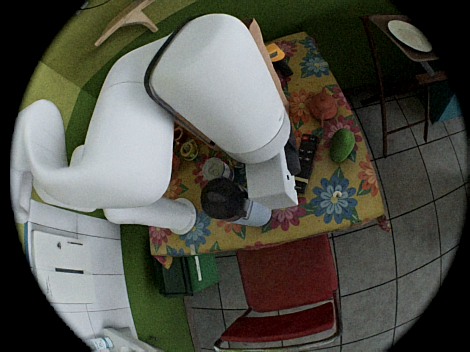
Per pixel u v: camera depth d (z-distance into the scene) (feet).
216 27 0.326
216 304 4.254
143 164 0.398
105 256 2.838
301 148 1.938
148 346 1.808
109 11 1.769
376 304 2.934
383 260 3.208
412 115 3.642
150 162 0.412
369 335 2.691
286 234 1.847
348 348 2.763
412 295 2.586
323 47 3.102
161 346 2.980
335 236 3.790
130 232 3.617
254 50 0.373
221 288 4.339
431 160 3.213
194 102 0.383
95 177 0.352
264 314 3.800
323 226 1.739
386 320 2.661
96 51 2.356
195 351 3.733
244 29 0.342
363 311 3.004
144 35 2.438
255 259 2.817
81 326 1.690
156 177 0.430
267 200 0.776
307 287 2.426
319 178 1.875
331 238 3.811
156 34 2.491
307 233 1.777
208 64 0.322
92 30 1.938
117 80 0.421
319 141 1.969
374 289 3.083
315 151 1.959
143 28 2.309
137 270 3.434
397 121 3.800
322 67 2.182
